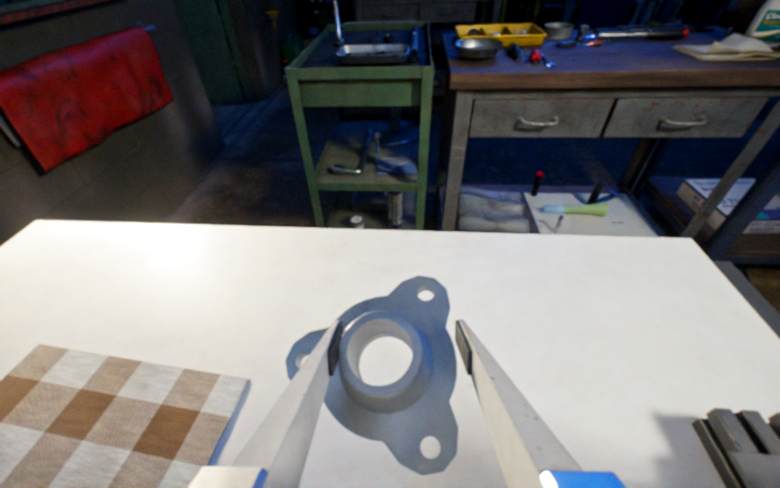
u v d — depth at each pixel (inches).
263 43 129.92
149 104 68.63
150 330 18.57
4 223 48.68
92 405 15.53
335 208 69.68
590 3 152.97
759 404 14.56
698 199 62.95
